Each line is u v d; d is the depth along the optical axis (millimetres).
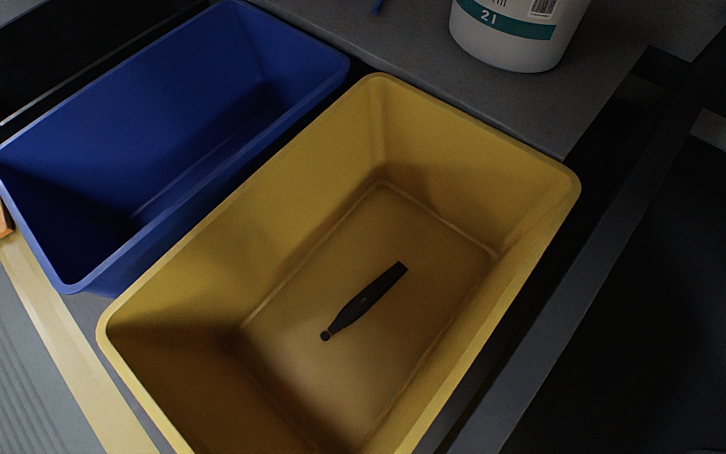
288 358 427
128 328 284
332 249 491
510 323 433
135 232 525
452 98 346
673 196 498
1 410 417
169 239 331
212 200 345
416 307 446
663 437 364
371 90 379
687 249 460
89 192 466
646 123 436
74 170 433
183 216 326
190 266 308
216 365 378
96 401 418
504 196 374
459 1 341
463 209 448
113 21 581
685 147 478
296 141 331
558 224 275
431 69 365
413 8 418
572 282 273
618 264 457
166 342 328
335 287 465
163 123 492
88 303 481
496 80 352
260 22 447
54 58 550
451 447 228
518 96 340
